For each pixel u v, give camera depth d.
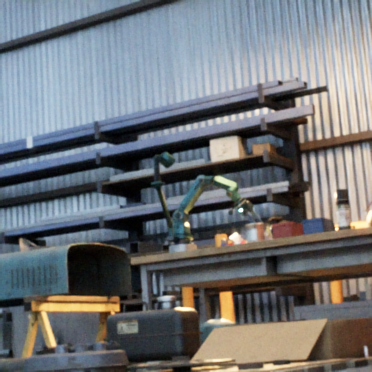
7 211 8.752
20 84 8.876
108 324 3.346
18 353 7.602
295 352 2.717
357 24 7.071
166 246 7.049
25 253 5.105
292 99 7.093
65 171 7.915
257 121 6.700
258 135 7.046
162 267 4.636
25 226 7.764
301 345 2.742
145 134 8.014
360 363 2.715
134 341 3.283
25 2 8.999
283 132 6.893
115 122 7.382
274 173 7.297
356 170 6.916
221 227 7.274
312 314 4.303
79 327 7.300
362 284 6.785
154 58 8.067
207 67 7.766
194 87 7.812
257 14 7.568
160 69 8.008
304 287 6.775
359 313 4.181
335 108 7.088
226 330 3.016
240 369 2.399
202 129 6.943
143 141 7.221
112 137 7.604
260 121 6.655
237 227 7.415
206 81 7.742
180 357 2.636
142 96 8.081
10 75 8.975
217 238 5.783
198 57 7.824
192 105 7.018
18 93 8.892
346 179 6.957
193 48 7.862
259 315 7.206
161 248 7.294
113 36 8.354
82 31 8.559
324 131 7.098
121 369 2.857
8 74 8.978
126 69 8.211
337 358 2.842
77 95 8.490
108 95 8.286
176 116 7.123
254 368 2.385
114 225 7.424
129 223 7.600
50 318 7.469
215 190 6.855
